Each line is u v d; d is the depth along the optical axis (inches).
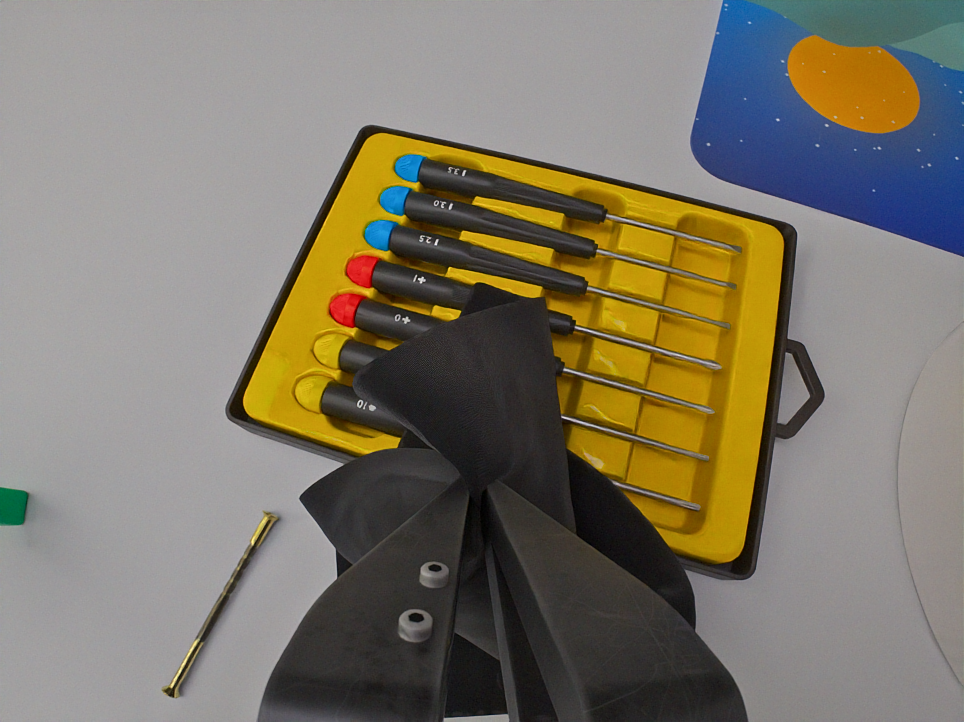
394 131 10.31
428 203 9.56
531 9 12.40
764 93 11.19
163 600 8.18
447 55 11.94
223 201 10.75
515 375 6.40
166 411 9.25
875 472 8.48
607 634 2.84
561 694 2.68
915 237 9.87
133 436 9.12
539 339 7.38
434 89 11.59
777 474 8.54
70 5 13.30
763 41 11.75
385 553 3.57
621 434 8.23
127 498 8.75
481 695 7.56
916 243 9.93
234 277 10.13
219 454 8.96
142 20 12.88
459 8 12.49
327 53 12.11
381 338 9.49
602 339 8.91
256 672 7.79
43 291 10.20
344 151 11.07
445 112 11.34
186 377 9.46
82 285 10.21
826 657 7.57
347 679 2.42
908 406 8.68
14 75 12.46
